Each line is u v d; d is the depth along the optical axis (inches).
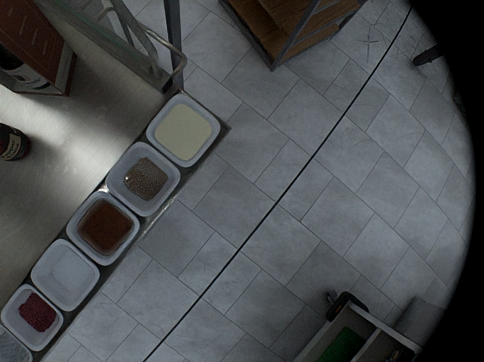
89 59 14.78
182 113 14.42
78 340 47.17
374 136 48.81
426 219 47.98
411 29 50.01
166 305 47.47
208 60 49.61
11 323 13.72
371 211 48.12
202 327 47.25
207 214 48.23
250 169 48.59
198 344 47.09
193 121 14.40
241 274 47.69
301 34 39.50
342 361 40.34
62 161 14.50
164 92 14.44
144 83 14.69
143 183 14.55
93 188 14.43
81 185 14.44
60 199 14.40
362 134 48.84
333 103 49.14
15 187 14.45
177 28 19.71
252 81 49.38
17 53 9.66
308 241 47.92
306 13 32.14
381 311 47.16
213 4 50.20
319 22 39.62
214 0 50.25
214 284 47.62
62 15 14.00
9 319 13.77
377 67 49.54
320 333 41.87
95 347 47.10
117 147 14.53
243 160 48.68
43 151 14.54
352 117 49.00
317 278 47.58
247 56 49.63
